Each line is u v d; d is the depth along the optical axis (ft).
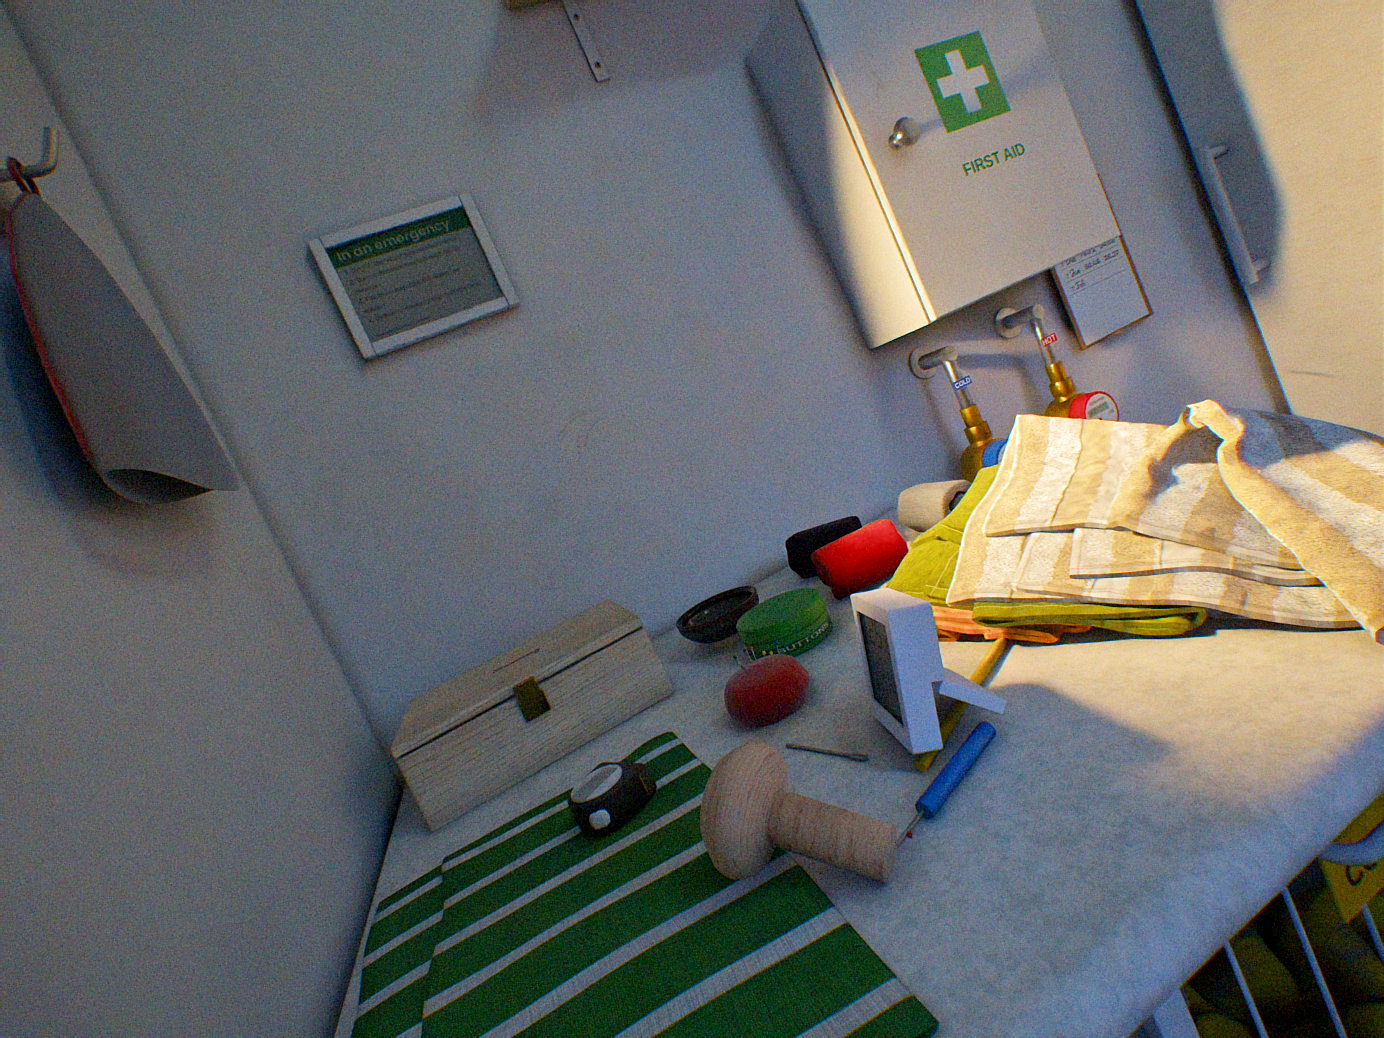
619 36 2.991
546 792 1.869
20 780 0.903
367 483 2.599
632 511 2.894
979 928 0.886
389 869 1.832
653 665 2.153
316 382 2.566
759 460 3.078
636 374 2.932
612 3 2.989
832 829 1.042
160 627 1.427
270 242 2.546
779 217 3.173
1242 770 0.944
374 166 2.667
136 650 1.303
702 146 3.078
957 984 0.826
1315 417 3.908
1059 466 1.811
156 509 1.666
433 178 2.729
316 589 2.529
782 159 3.194
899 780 1.251
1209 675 1.159
